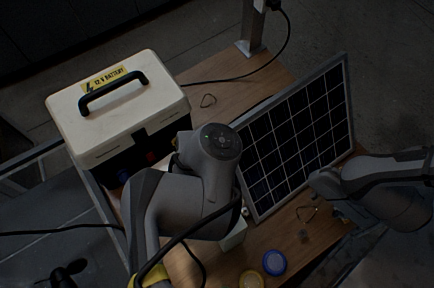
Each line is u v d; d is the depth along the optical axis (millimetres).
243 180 836
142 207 420
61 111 829
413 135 1958
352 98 2085
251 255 907
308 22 2385
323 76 833
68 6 1972
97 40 2343
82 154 776
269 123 802
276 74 1186
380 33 2318
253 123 776
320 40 2307
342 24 2366
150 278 350
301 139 887
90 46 2324
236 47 1248
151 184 439
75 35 2140
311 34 2334
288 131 848
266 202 917
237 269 892
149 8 2310
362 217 831
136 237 389
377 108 2047
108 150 808
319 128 906
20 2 1811
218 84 1172
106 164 856
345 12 2417
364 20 2376
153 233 398
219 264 898
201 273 889
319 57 2240
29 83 2187
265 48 1237
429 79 2134
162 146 959
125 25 2383
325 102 876
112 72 881
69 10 1994
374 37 2303
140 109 827
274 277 881
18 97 2138
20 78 2206
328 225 940
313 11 2432
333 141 962
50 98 847
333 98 886
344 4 2453
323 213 956
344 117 942
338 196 822
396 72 2166
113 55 2285
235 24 2395
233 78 1167
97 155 798
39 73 2223
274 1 981
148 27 2398
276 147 849
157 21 2423
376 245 925
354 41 2293
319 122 896
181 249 918
